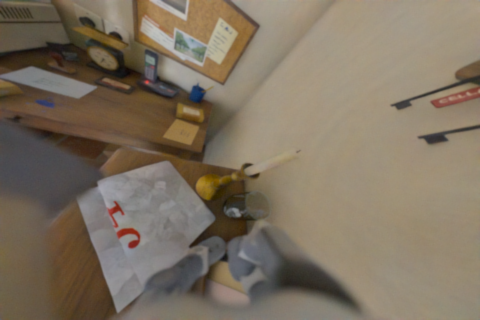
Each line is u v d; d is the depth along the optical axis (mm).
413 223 153
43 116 336
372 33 290
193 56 591
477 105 148
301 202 276
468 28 176
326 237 217
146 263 208
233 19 479
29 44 419
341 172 236
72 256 191
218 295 206
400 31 244
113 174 280
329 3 450
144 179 288
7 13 353
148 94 587
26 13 384
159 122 516
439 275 130
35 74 393
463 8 187
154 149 548
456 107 160
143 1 440
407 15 245
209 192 345
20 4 367
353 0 380
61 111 365
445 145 156
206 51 572
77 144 898
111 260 205
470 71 152
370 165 206
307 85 404
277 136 431
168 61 625
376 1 314
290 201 299
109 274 196
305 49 493
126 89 522
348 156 236
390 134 200
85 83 459
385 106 219
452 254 128
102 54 485
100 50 473
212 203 348
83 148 901
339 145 257
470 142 143
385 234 167
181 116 581
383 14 286
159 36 526
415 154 172
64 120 354
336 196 228
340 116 278
